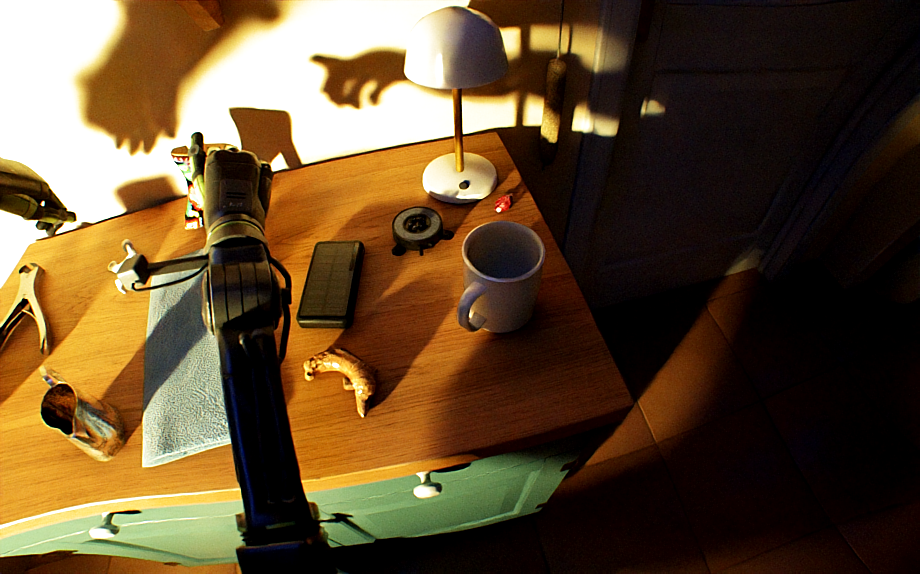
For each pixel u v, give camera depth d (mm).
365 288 555
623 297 1453
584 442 596
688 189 1122
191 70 552
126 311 547
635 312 1462
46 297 570
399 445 430
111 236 650
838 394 1199
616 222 1169
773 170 1137
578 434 557
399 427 442
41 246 650
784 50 821
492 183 647
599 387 458
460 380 473
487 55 478
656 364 1336
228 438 425
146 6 465
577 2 608
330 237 613
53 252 637
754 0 726
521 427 437
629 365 1341
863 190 1178
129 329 527
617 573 962
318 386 474
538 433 433
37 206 421
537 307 526
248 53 561
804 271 1488
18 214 406
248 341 340
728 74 862
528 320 509
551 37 649
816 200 1204
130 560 987
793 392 1223
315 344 507
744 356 1324
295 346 506
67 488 390
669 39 767
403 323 521
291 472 313
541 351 490
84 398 394
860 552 931
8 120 516
